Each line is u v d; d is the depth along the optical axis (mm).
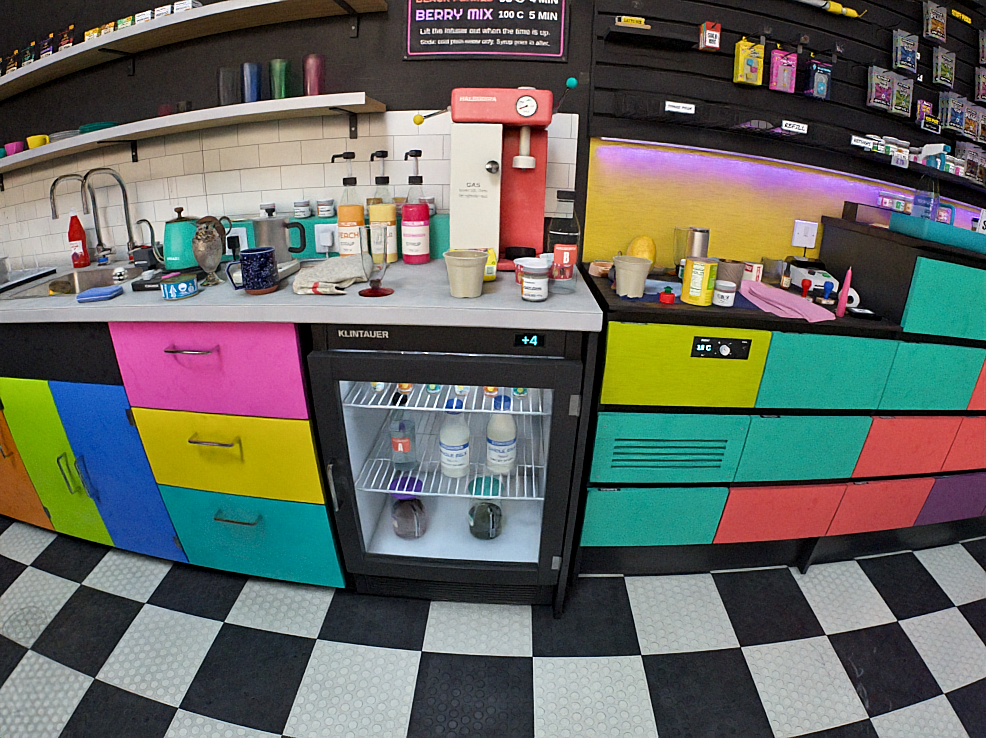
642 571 1451
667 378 1097
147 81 1220
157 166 1335
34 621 989
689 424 1147
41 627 980
